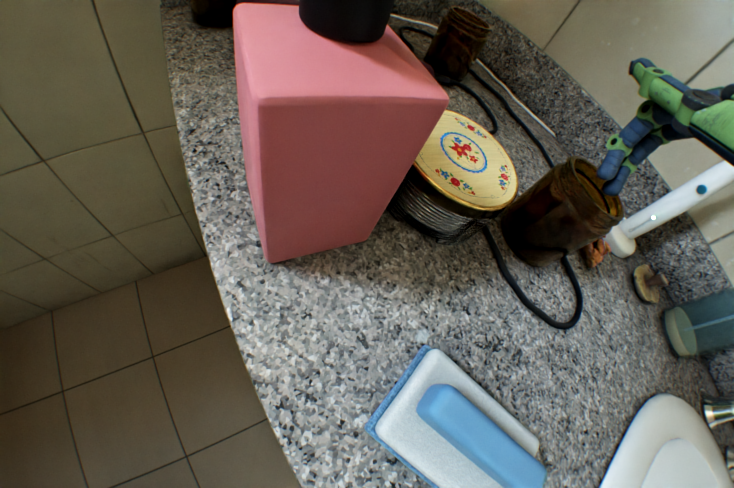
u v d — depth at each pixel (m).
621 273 0.296
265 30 0.087
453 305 0.204
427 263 0.215
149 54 0.348
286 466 0.732
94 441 0.588
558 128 0.403
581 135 0.375
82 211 0.505
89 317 0.740
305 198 0.125
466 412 0.125
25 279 0.533
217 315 0.887
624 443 0.179
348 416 0.148
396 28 0.436
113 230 0.608
